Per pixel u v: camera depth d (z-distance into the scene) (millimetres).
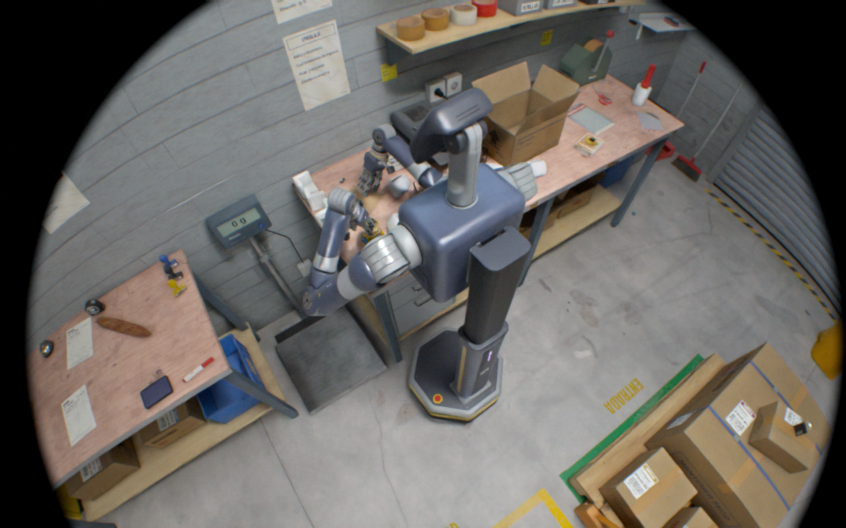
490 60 1659
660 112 1807
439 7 1305
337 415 2031
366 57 1328
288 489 1866
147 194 1234
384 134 1206
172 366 1259
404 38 1163
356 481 1880
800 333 2178
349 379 2033
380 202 1527
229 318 1920
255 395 1579
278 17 1031
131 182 1160
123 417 1178
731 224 2587
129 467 1667
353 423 2010
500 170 1018
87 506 1637
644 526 1447
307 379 2038
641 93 1753
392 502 1833
